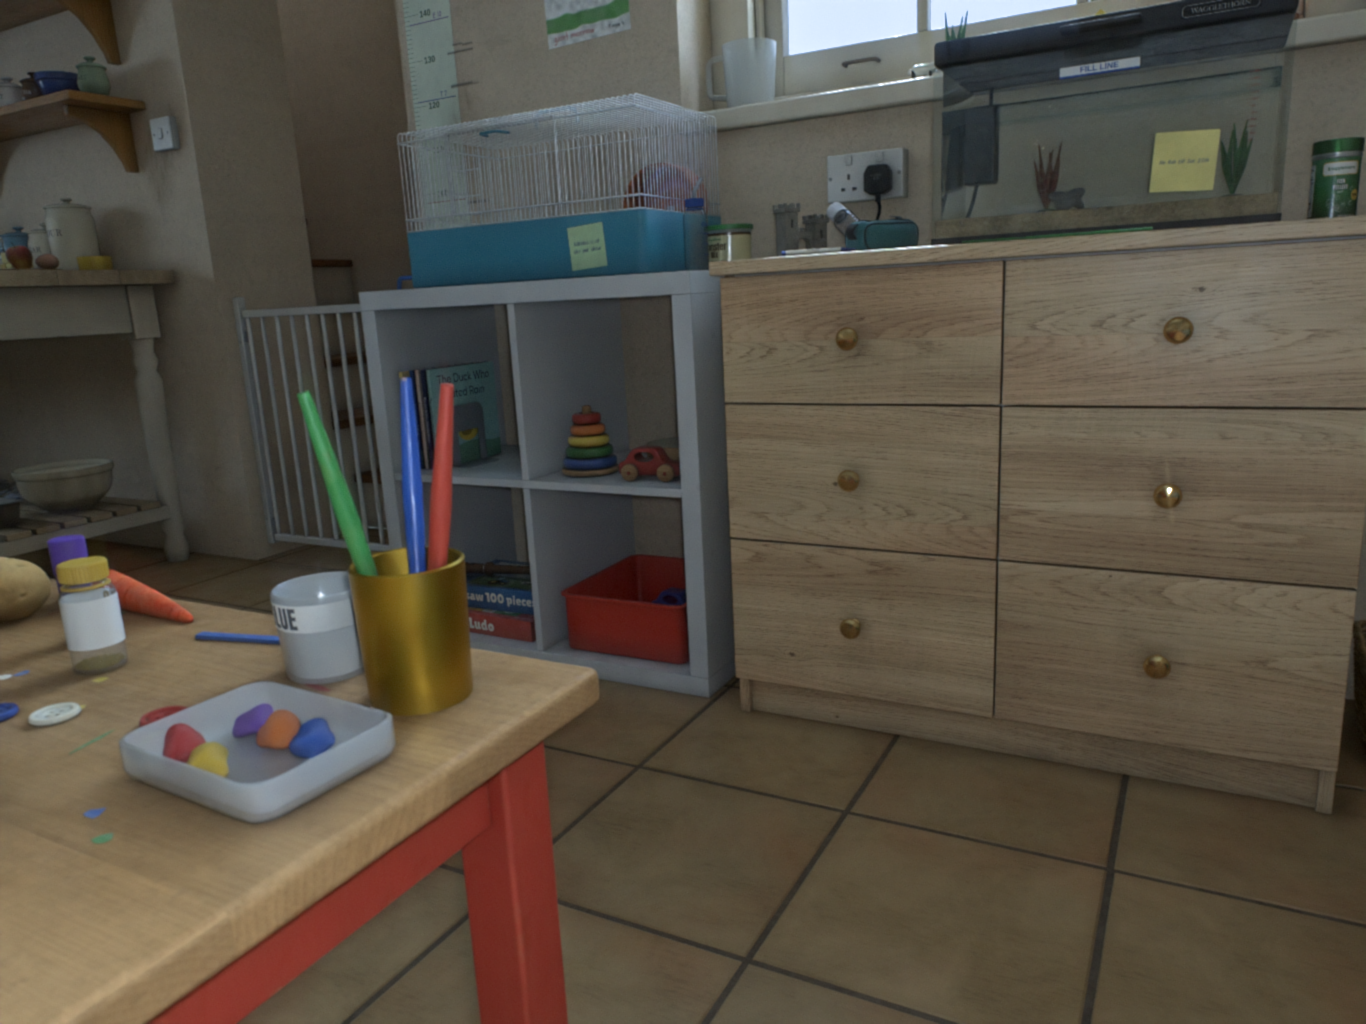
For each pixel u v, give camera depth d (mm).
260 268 2923
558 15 2079
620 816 1394
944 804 1380
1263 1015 963
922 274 1386
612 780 1499
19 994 346
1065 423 1338
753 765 1522
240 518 2971
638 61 2015
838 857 1266
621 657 1903
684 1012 1008
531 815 615
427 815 488
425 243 1916
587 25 2052
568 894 1218
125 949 368
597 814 1403
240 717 535
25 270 2495
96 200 2969
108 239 2982
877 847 1283
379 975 1089
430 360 2124
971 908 1149
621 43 2025
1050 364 1330
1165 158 1298
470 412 2111
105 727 571
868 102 1788
